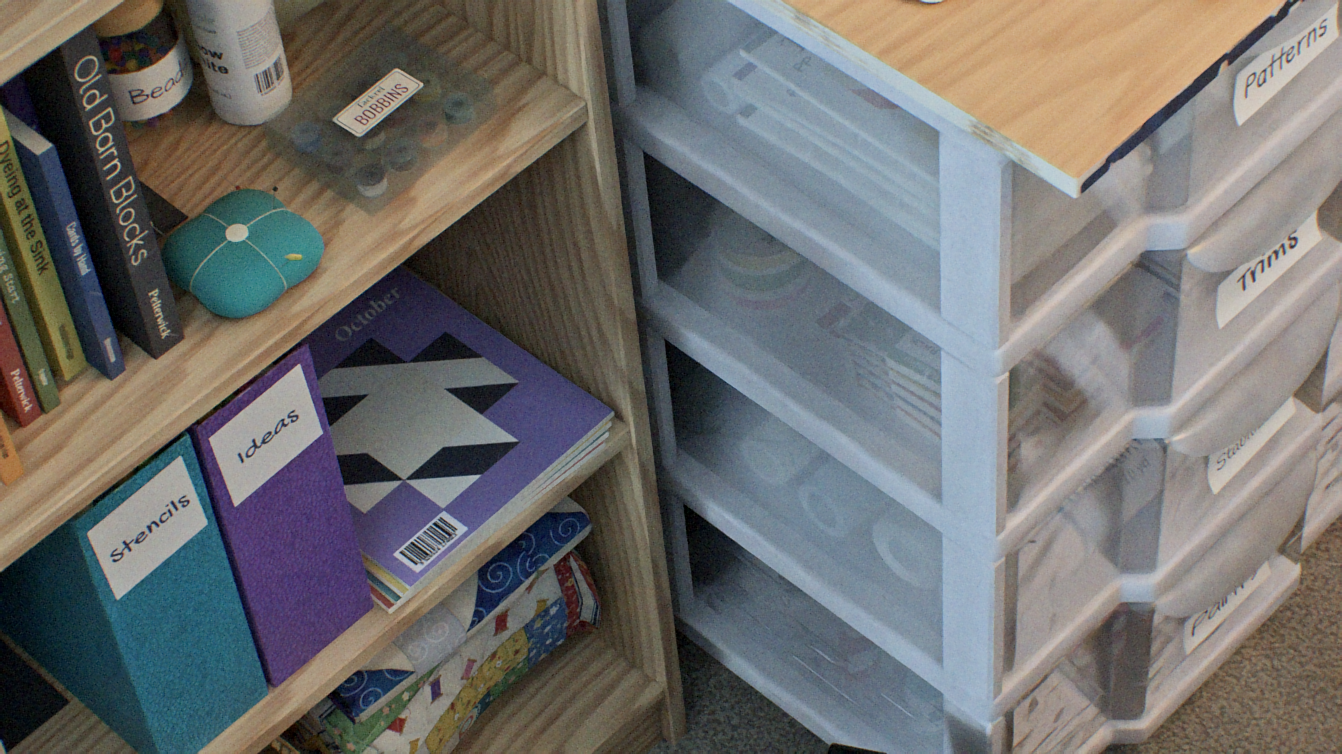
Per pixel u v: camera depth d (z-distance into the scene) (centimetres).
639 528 237.9
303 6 208.2
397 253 195.0
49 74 173.0
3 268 178.0
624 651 255.8
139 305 186.0
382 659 228.2
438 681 238.3
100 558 192.3
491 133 200.3
